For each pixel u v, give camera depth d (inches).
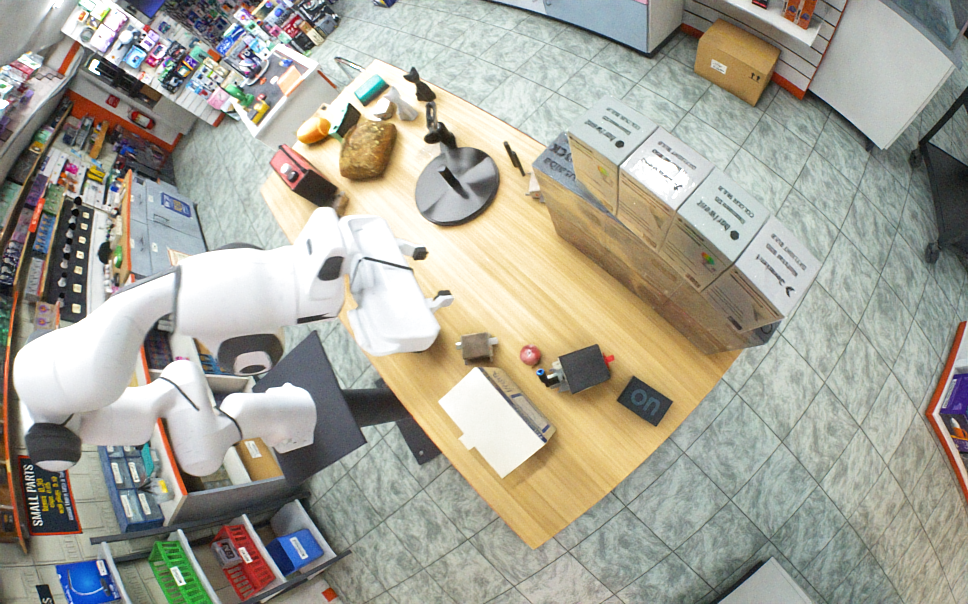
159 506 41.56
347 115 35.23
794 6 30.04
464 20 86.63
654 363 21.94
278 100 67.37
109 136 114.70
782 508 38.66
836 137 45.39
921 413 28.70
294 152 33.78
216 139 127.10
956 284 27.59
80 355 9.20
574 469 22.19
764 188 51.03
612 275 23.85
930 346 30.20
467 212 28.66
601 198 14.80
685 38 61.95
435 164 30.92
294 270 12.72
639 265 17.68
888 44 20.80
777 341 45.95
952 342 26.80
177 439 19.58
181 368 22.51
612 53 67.67
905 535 22.55
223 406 25.95
